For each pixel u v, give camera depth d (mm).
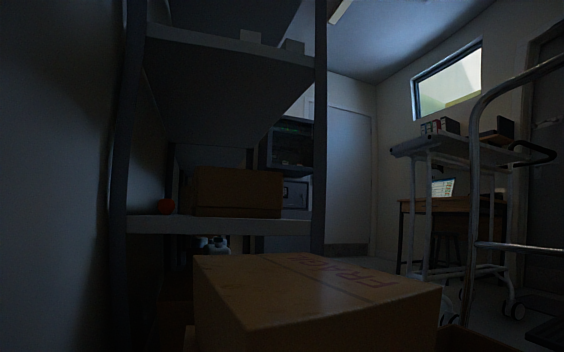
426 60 2556
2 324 189
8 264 189
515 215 1747
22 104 199
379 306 134
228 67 515
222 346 140
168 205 744
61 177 253
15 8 204
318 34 514
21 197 199
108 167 402
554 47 1669
